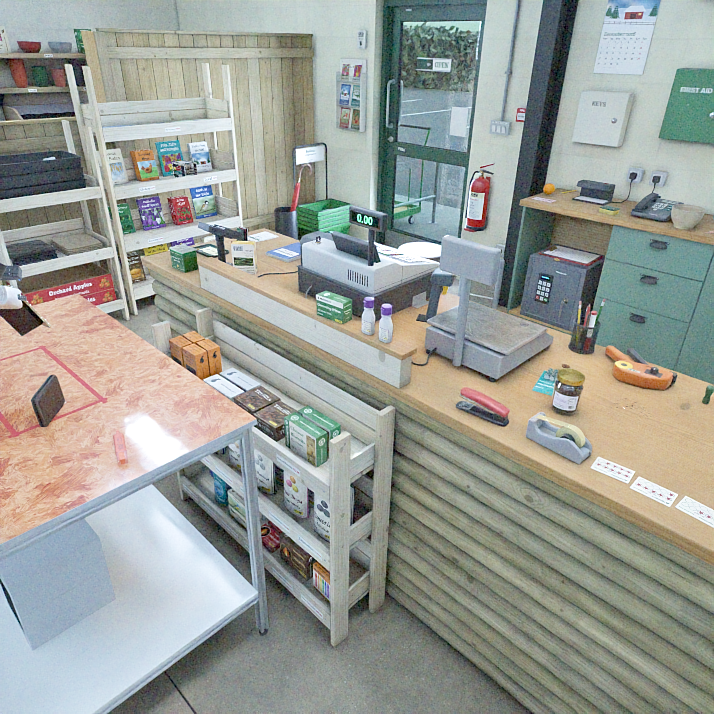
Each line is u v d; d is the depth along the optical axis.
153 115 4.124
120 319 4.173
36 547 1.681
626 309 3.517
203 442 1.474
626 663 1.460
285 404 1.939
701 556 1.178
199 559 1.988
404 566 1.996
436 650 1.951
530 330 1.780
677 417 1.563
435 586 1.917
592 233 3.982
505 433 1.487
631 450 1.434
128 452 1.436
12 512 1.255
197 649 1.944
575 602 1.487
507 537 1.585
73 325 2.056
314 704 1.791
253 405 1.932
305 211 5.260
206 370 2.137
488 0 3.979
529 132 3.859
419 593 1.988
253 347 2.139
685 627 1.303
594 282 3.792
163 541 2.056
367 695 1.817
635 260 3.383
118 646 1.708
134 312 4.222
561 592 1.510
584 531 1.389
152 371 1.782
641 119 3.554
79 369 1.788
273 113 5.171
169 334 2.198
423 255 3.502
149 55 4.242
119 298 4.083
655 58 3.402
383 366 1.684
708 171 3.399
